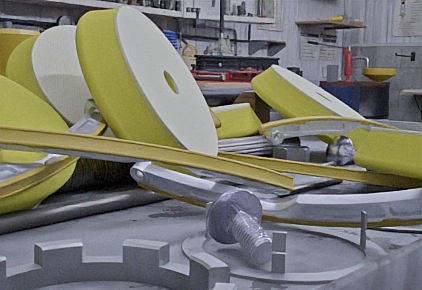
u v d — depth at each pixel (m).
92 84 0.400
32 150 0.334
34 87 0.483
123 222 0.358
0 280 0.234
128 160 0.347
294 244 0.320
